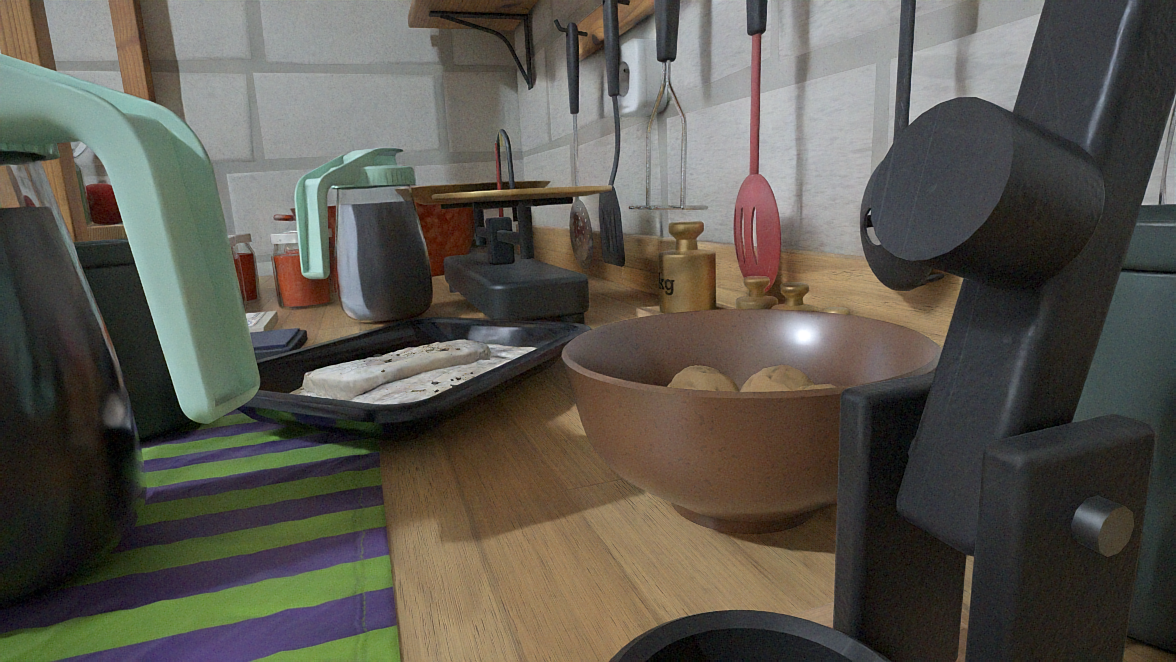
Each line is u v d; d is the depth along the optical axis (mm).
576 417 376
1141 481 101
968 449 111
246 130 1290
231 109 1275
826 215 534
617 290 866
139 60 1170
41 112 181
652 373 311
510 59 1432
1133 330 158
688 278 529
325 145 1343
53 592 220
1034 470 92
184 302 192
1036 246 97
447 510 270
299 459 331
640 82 754
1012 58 369
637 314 574
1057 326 104
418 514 268
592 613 198
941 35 412
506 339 507
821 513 251
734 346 318
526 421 374
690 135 734
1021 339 106
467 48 1399
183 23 1224
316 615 203
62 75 208
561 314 625
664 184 813
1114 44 100
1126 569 104
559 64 1145
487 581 218
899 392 124
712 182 700
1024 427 105
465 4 1185
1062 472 94
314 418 345
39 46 769
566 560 228
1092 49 103
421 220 1079
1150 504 160
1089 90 103
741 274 617
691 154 737
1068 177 94
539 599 207
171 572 230
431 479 302
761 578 212
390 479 304
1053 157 94
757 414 189
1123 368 161
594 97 1004
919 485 118
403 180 692
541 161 1324
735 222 555
